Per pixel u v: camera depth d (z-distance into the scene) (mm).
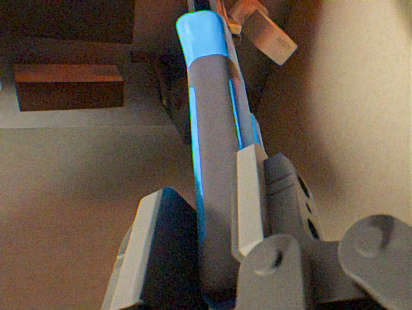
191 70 137
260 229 77
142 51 468
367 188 507
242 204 85
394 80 463
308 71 577
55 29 387
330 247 72
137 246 87
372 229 63
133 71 512
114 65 490
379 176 490
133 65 507
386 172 482
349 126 523
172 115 513
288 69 612
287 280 64
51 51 443
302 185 102
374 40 482
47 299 380
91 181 508
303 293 61
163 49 516
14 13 361
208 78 133
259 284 65
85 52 464
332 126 547
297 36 591
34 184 470
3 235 409
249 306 63
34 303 372
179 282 89
